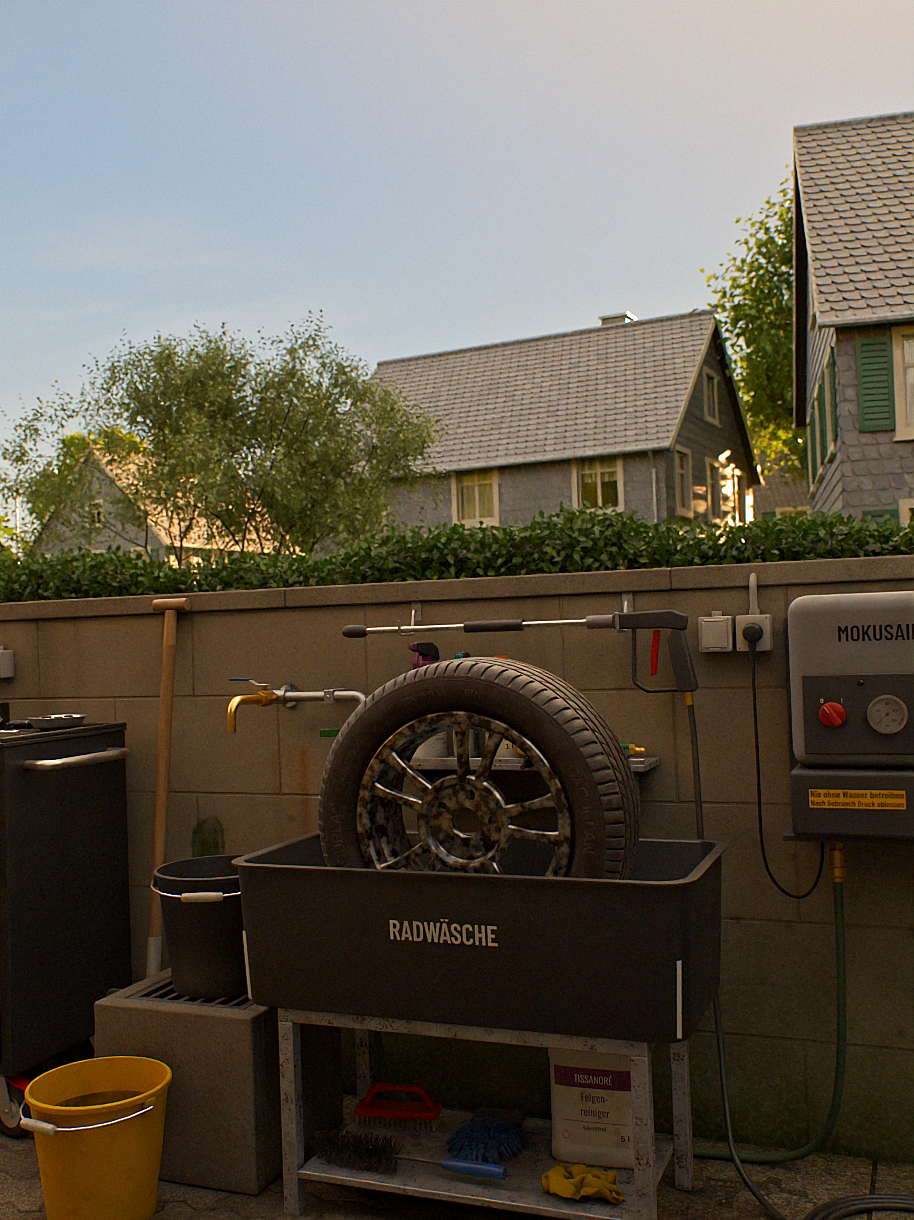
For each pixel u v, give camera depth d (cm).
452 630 277.5
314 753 298.9
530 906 213.0
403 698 231.2
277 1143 250.1
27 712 332.0
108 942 304.2
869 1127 250.1
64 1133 224.8
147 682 317.4
